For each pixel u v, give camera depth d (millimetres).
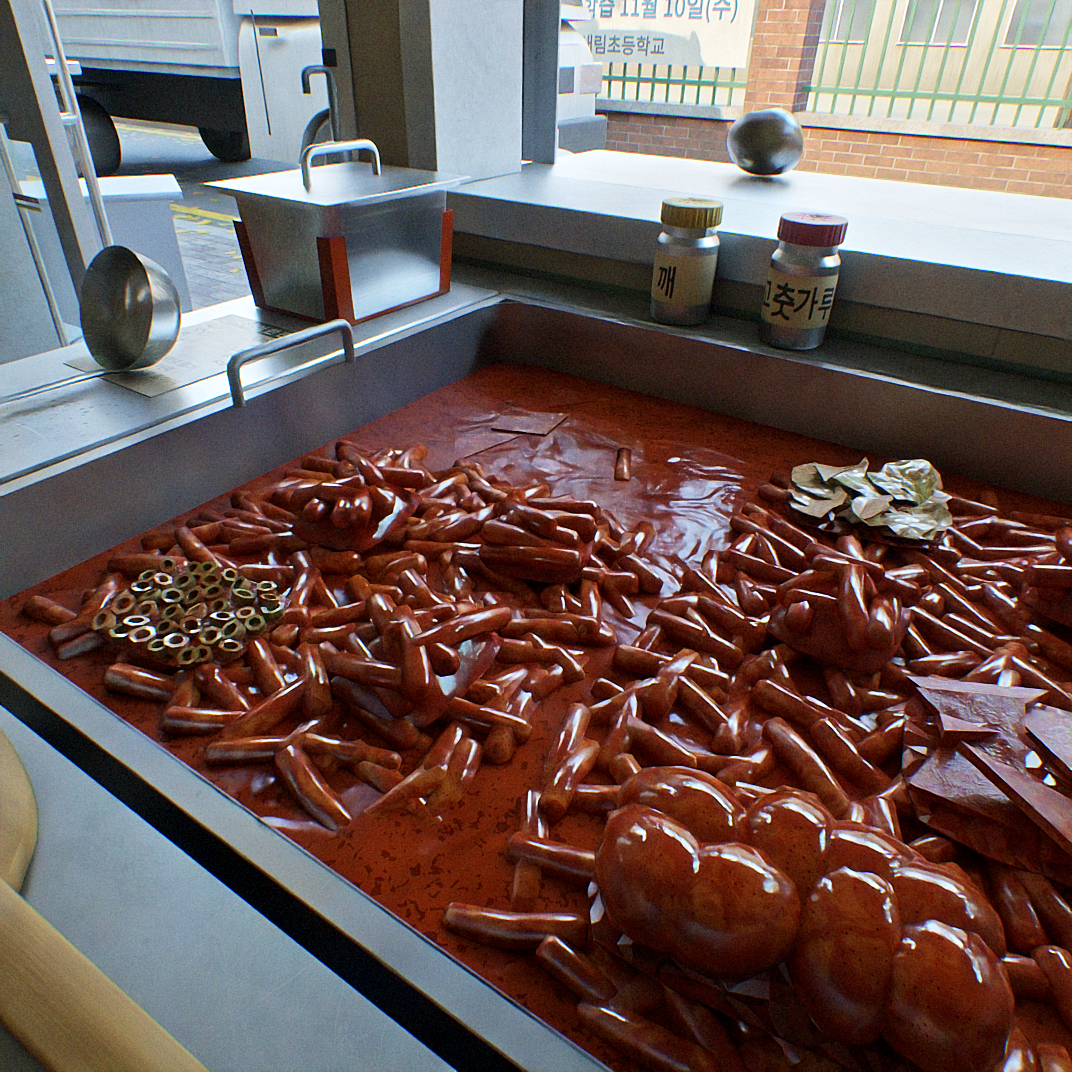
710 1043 239
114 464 453
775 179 918
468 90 805
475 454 584
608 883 249
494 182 857
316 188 624
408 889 288
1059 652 399
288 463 564
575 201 772
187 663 368
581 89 4865
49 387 512
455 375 698
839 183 903
